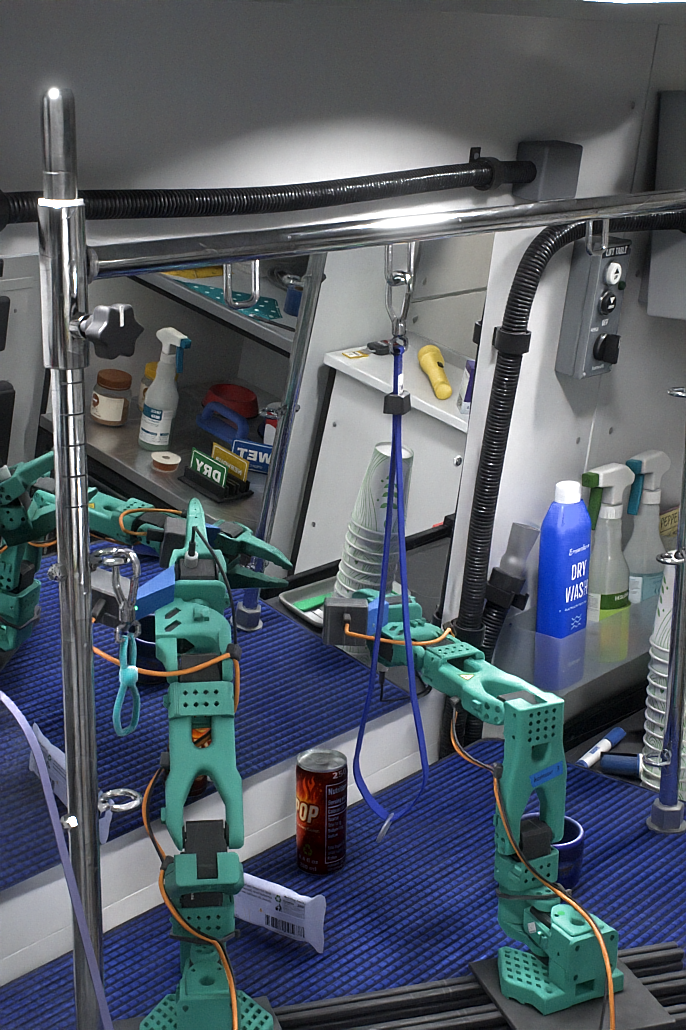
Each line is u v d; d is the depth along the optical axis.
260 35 1.385
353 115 1.509
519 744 1.367
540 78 1.722
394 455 1.254
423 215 1.220
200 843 1.215
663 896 1.600
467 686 1.425
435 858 1.674
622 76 1.845
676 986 1.407
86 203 1.253
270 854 1.680
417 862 1.663
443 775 1.872
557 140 1.771
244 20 1.365
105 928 1.593
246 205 1.392
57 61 1.228
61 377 0.975
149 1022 1.305
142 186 1.334
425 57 1.564
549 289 1.865
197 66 1.340
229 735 1.253
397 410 1.234
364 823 1.751
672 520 2.255
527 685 1.428
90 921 1.076
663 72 1.912
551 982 1.367
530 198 1.728
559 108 1.767
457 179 1.613
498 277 1.777
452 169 1.609
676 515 2.263
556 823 1.409
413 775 1.870
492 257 1.756
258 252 1.080
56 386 0.978
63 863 0.911
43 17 1.206
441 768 1.888
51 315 0.962
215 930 1.324
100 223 1.311
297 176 1.475
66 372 0.974
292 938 1.516
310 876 1.635
